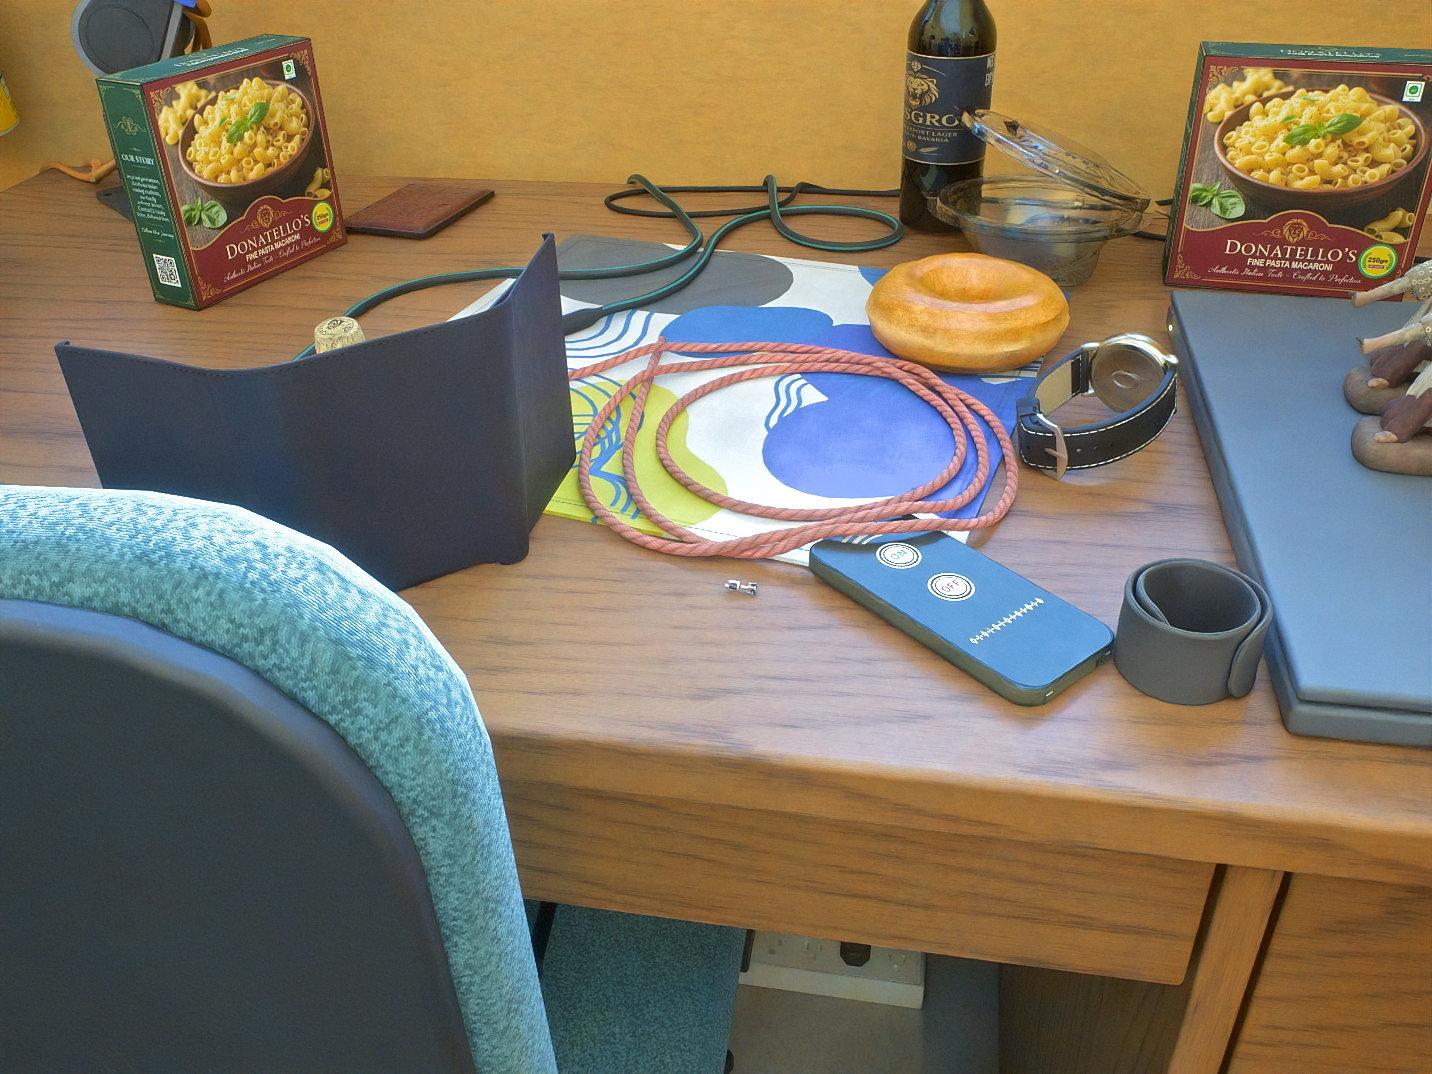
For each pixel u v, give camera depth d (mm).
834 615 466
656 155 961
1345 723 396
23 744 243
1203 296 662
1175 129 881
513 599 480
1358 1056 447
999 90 889
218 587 242
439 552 485
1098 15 851
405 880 255
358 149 1003
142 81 667
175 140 690
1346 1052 447
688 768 411
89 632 230
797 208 853
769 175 883
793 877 451
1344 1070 452
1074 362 583
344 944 265
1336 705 396
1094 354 581
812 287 738
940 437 578
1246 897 416
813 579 487
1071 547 501
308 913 261
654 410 607
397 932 261
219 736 236
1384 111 655
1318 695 392
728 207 874
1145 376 570
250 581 245
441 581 491
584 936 691
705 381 633
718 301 723
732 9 893
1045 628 442
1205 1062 464
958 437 567
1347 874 384
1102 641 436
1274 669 421
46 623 230
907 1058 1149
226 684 233
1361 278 702
